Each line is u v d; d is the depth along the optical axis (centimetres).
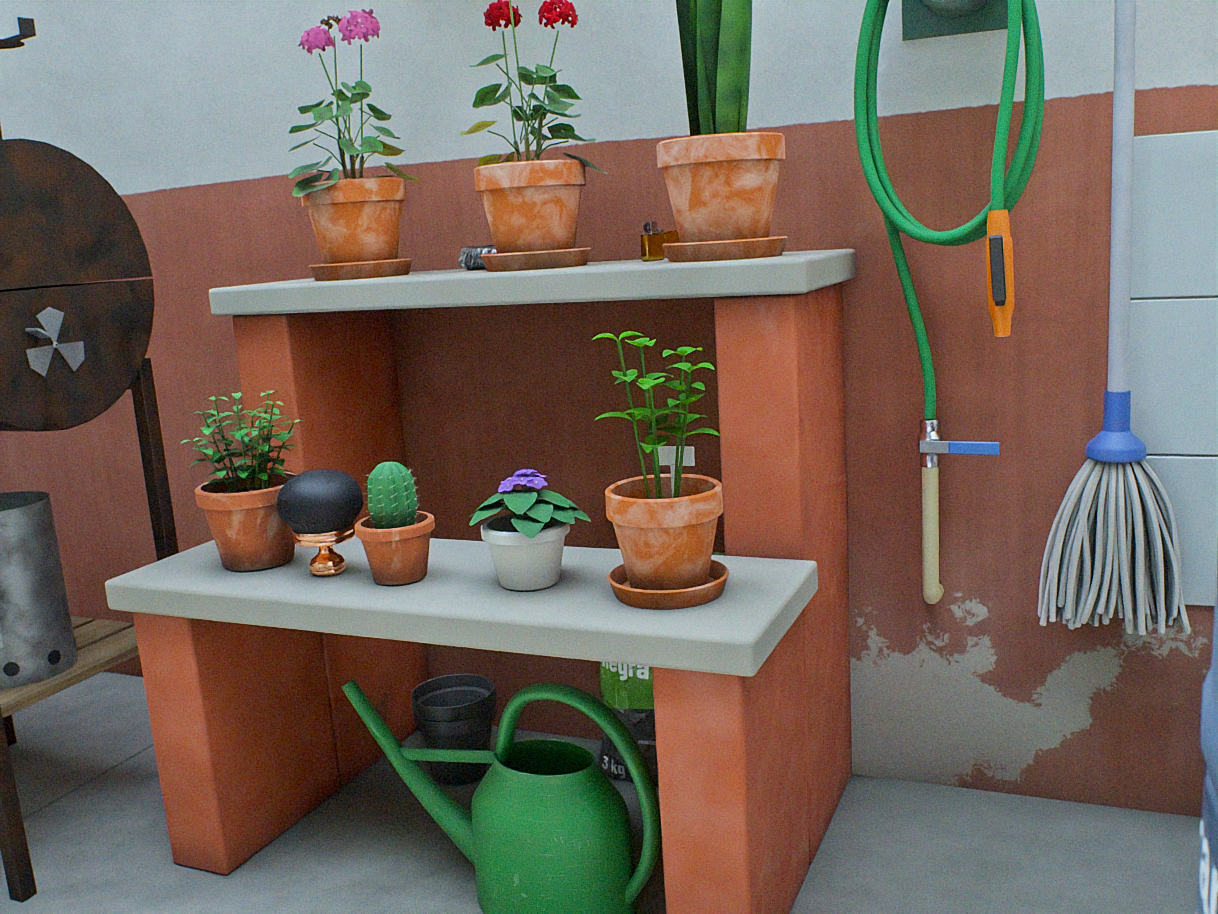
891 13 144.4
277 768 160.4
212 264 197.2
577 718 186.7
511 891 133.7
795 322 131.0
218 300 161.4
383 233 160.4
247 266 194.2
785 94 151.9
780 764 129.4
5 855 147.0
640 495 130.3
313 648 167.3
